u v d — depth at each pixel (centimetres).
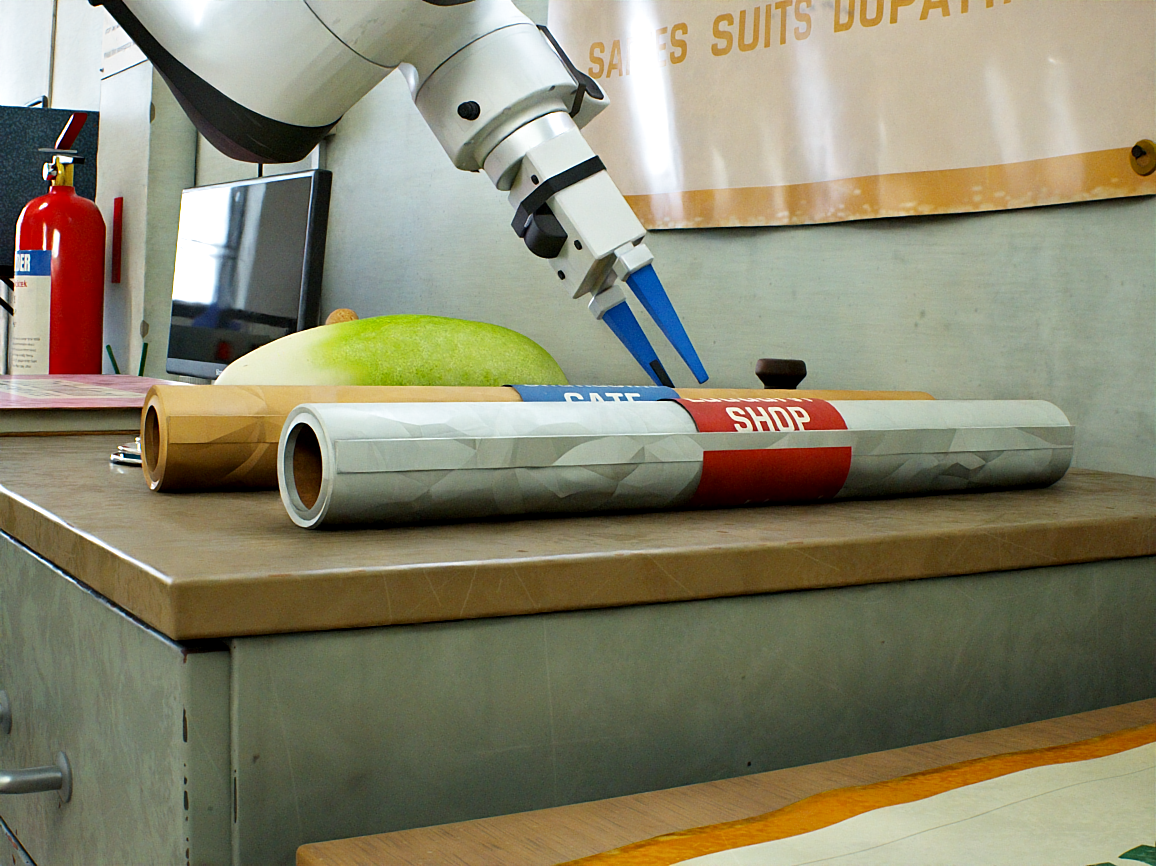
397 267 182.5
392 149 183.5
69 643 60.7
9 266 269.8
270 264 171.4
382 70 87.8
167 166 239.7
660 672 58.4
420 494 60.2
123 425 97.8
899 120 111.2
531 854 47.7
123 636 54.2
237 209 180.3
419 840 48.5
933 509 72.8
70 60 310.6
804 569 61.3
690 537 61.0
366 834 52.4
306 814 51.1
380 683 52.2
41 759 65.7
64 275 240.1
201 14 87.2
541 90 90.8
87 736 58.9
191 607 48.0
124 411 97.8
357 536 58.1
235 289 179.2
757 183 125.9
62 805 62.8
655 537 60.7
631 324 95.3
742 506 71.4
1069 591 70.8
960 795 54.2
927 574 65.1
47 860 65.7
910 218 112.9
